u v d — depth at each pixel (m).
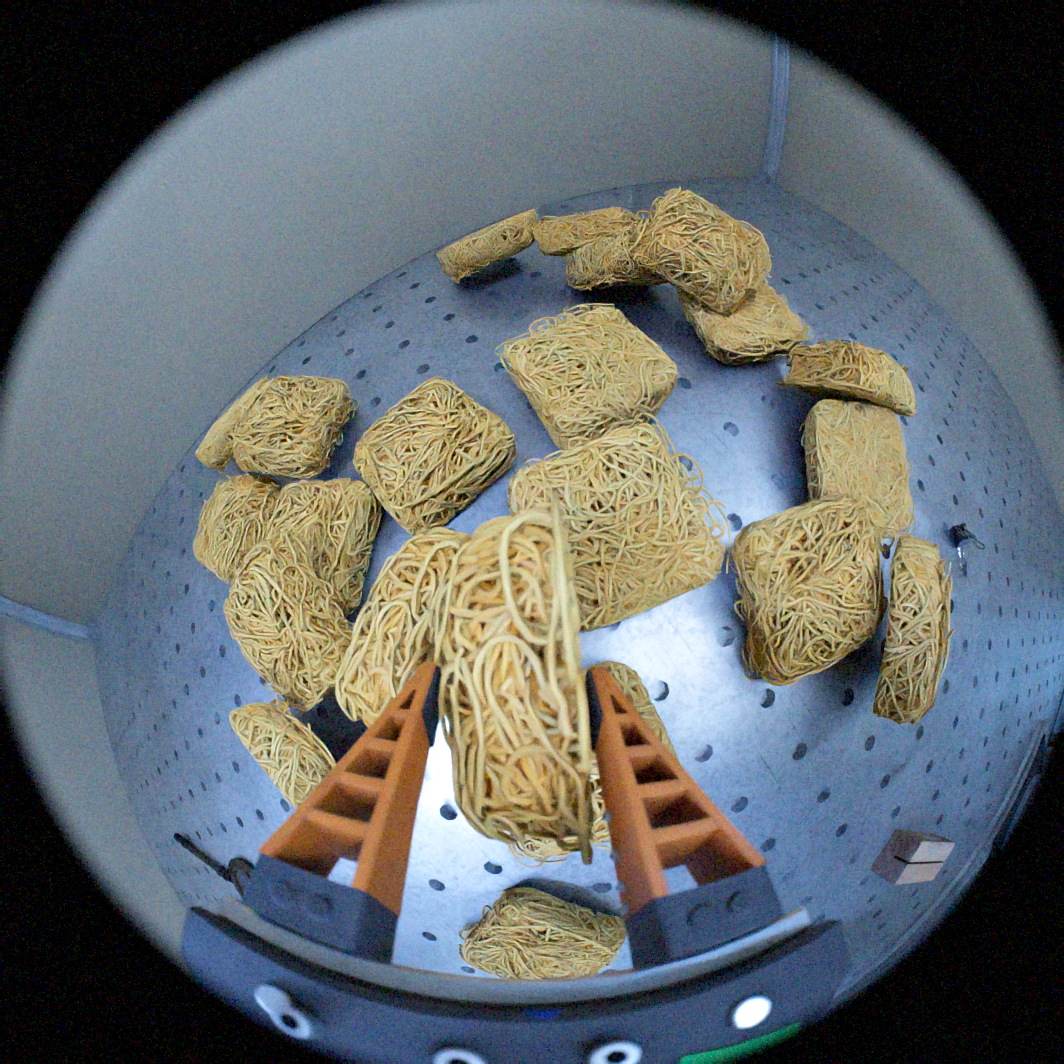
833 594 0.137
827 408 0.168
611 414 0.203
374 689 0.124
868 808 0.128
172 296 0.177
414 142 0.208
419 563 0.138
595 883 0.156
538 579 0.089
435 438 0.217
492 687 0.081
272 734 0.141
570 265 0.262
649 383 0.200
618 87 0.188
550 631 0.078
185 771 0.207
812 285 0.274
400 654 0.129
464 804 0.073
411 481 0.210
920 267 0.238
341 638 0.179
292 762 0.136
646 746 0.066
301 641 0.162
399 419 0.223
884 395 0.138
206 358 0.277
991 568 0.146
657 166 0.355
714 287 0.191
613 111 0.234
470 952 0.116
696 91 0.186
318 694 0.173
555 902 0.145
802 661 0.148
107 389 0.171
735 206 0.348
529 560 0.091
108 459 0.226
